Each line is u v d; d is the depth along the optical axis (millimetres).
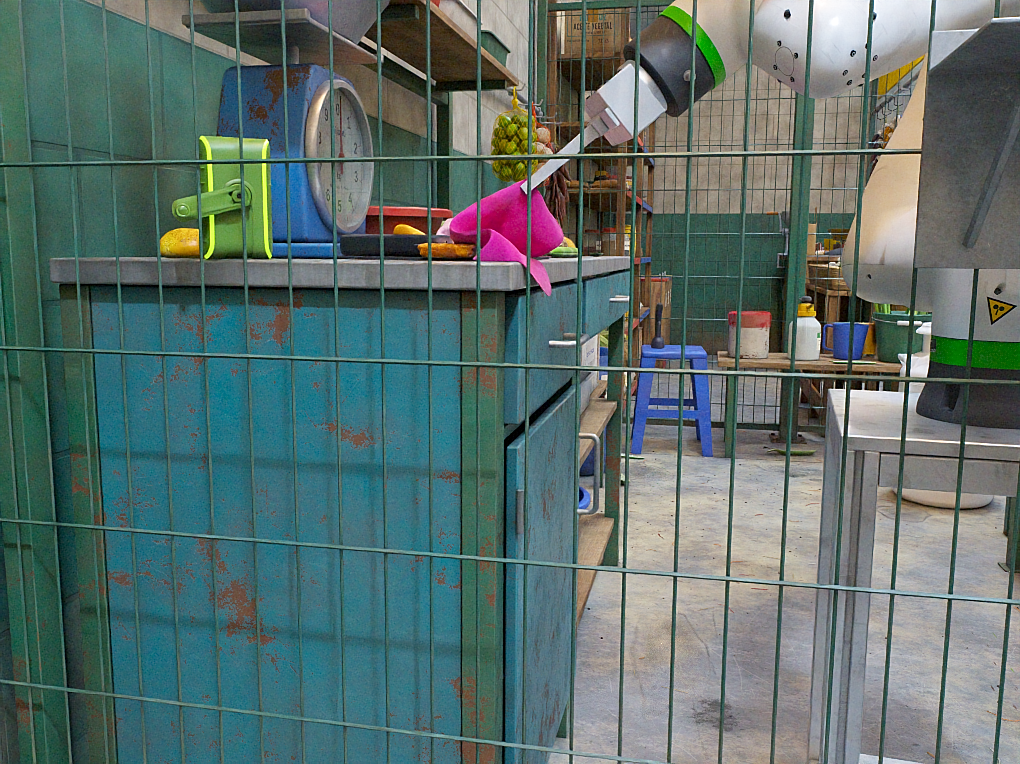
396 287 969
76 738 1240
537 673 1204
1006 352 989
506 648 1062
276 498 1053
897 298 1137
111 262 1038
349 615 1054
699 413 3865
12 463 1026
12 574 1073
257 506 1060
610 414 2288
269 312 1023
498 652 1035
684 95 993
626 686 1818
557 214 4056
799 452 3883
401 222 1566
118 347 1070
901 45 907
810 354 3799
